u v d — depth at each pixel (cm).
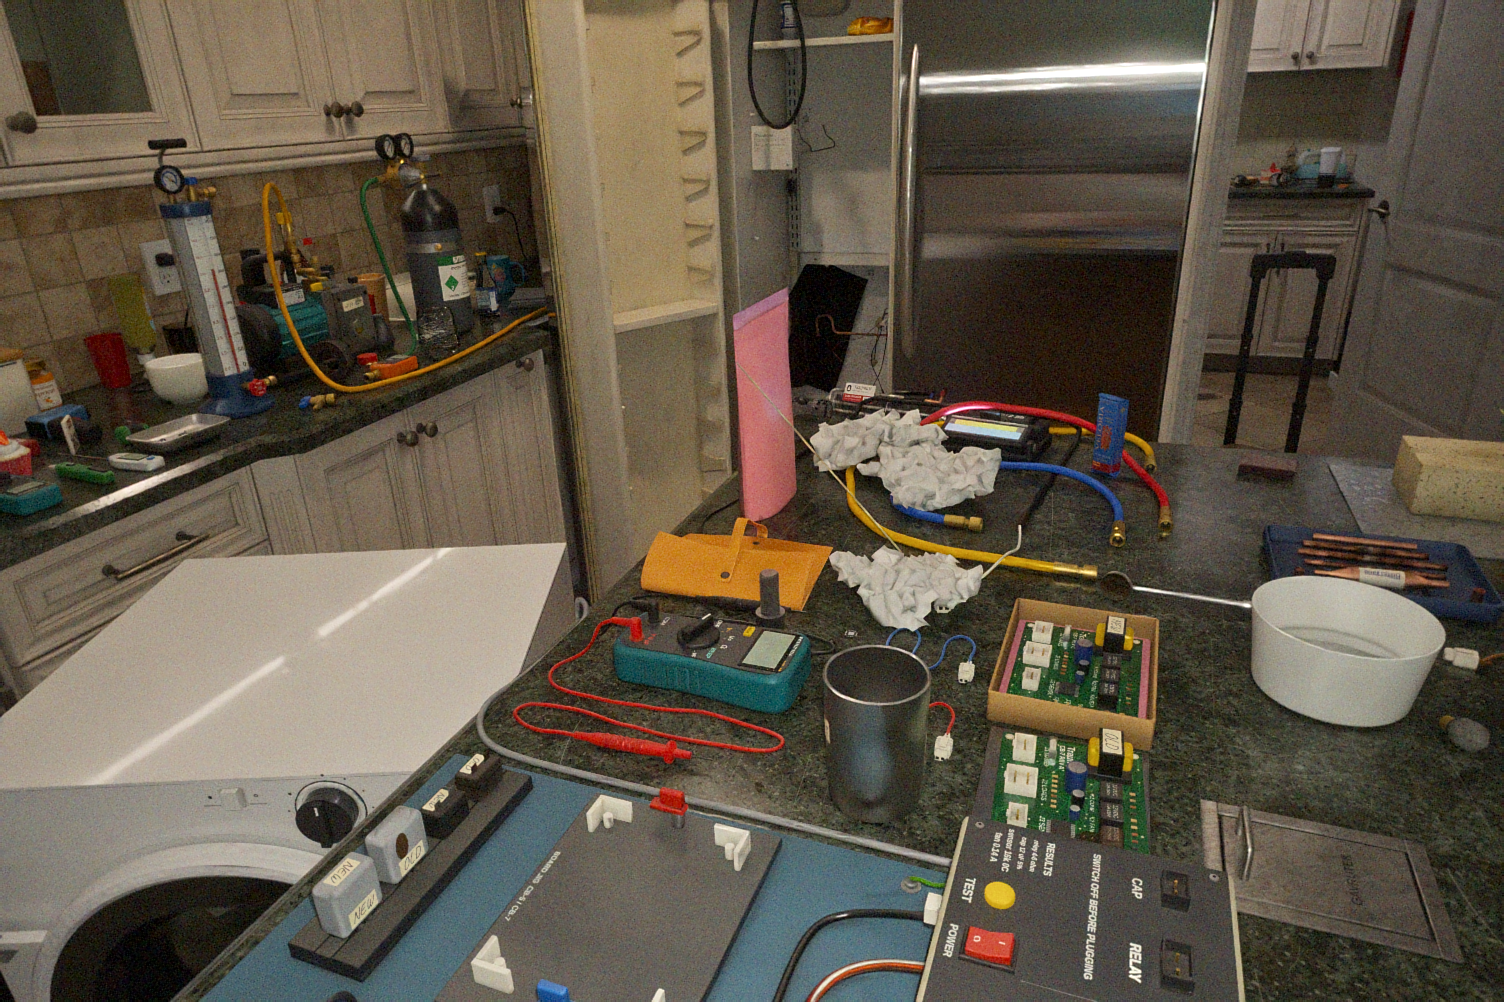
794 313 310.6
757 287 285.8
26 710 112.1
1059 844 59.2
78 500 140.8
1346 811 71.3
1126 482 131.1
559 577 141.9
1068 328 237.9
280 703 111.3
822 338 323.6
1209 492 126.8
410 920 64.2
